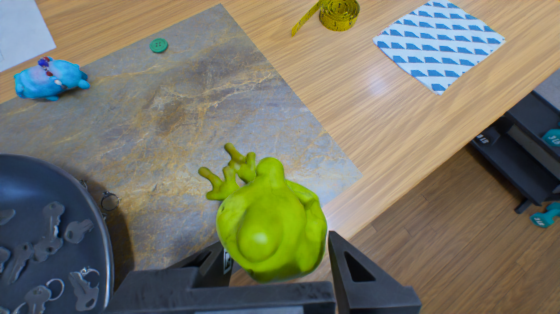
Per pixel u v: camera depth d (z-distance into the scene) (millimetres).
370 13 324
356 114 267
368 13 324
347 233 221
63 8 321
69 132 254
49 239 199
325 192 234
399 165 246
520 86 283
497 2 334
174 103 268
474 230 931
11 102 266
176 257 211
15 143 249
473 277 871
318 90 278
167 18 316
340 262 107
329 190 235
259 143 252
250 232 83
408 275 871
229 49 297
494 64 295
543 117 789
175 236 218
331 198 232
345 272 102
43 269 200
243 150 249
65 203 207
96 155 245
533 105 806
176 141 252
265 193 112
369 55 298
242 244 83
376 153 250
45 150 246
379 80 284
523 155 952
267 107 268
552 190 902
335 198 233
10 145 248
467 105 273
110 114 262
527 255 900
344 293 96
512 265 887
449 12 324
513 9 330
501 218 949
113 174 238
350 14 303
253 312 70
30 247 201
